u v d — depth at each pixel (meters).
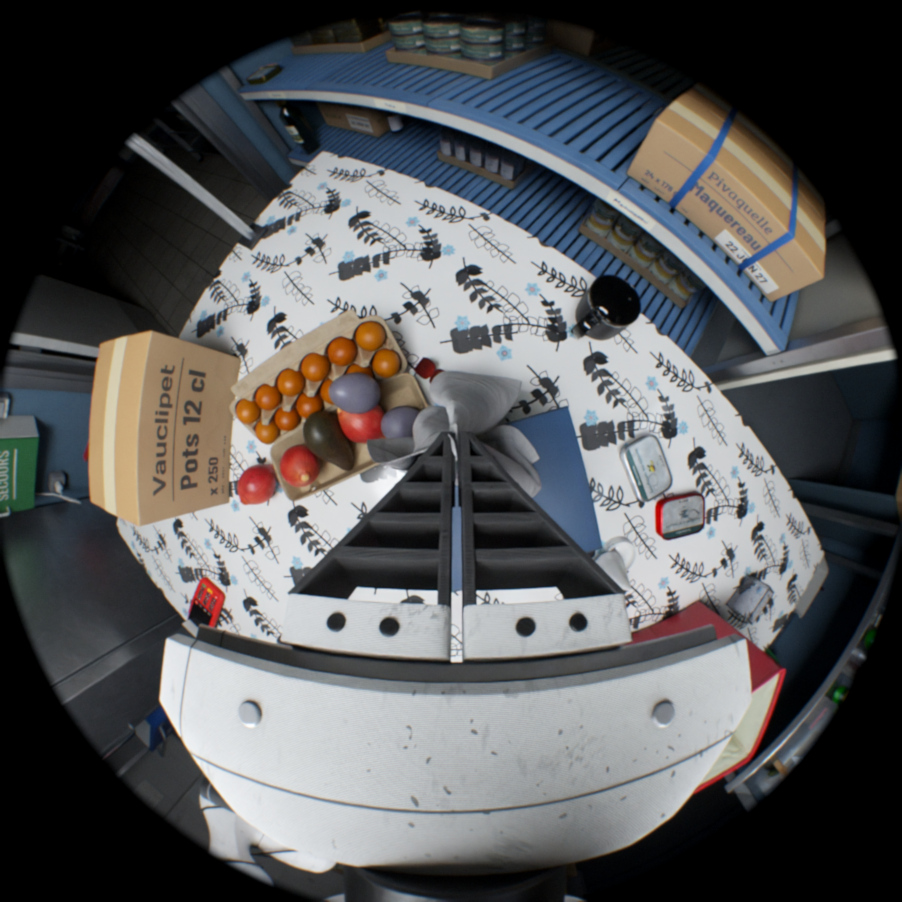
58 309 0.534
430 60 0.293
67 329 0.550
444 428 0.243
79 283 1.464
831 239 0.223
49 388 0.461
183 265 1.335
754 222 0.220
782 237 0.198
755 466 0.489
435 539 0.095
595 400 0.512
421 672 0.066
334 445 0.474
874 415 0.818
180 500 0.435
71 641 0.390
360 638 0.063
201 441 0.479
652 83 0.272
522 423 0.407
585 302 0.427
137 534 0.619
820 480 1.123
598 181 0.337
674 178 0.261
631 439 0.511
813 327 0.284
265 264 0.539
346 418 0.467
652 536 0.519
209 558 0.595
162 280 1.355
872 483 0.767
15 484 0.354
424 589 0.095
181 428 0.424
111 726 0.460
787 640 0.951
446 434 0.117
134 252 1.371
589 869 1.506
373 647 0.062
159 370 0.354
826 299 0.252
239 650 0.065
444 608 0.069
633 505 0.518
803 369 0.298
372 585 0.094
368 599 0.567
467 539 0.083
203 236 1.313
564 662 0.066
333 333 0.424
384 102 0.354
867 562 0.642
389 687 0.054
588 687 0.052
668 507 0.488
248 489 0.496
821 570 0.853
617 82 0.285
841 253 0.198
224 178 1.277
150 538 0.613
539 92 0.309
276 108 0.521
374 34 0.268
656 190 0.305
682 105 0.175
